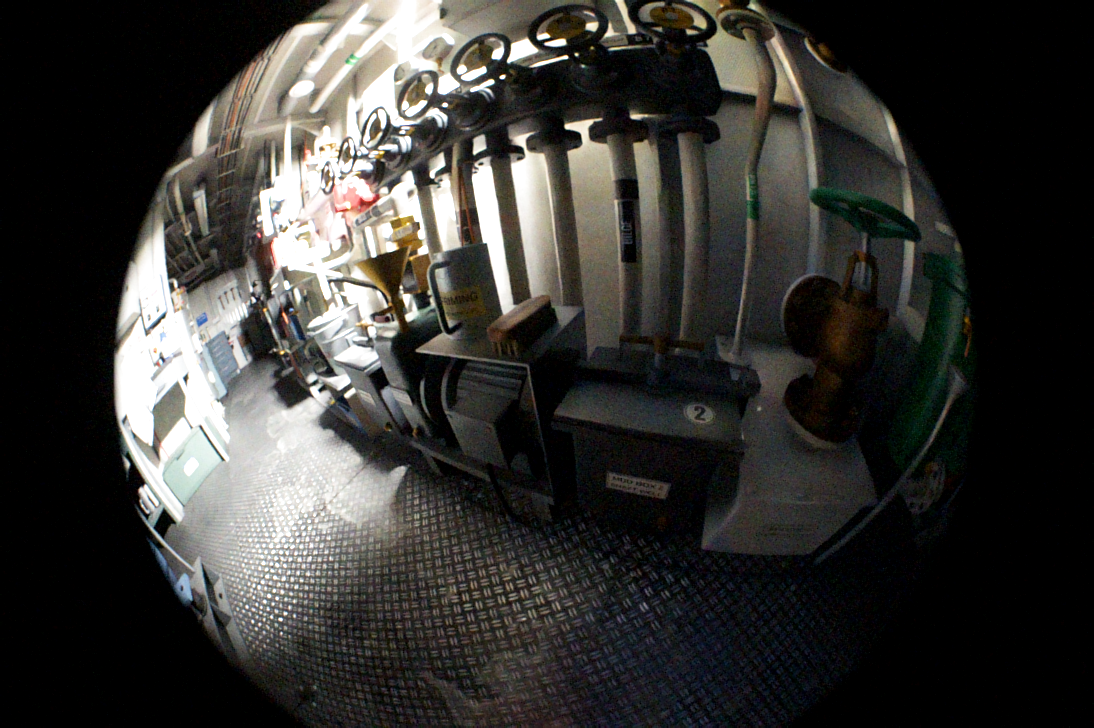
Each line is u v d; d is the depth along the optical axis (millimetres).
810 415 329
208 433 683
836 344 261
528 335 408
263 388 1755
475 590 486
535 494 565
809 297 366
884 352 443
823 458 329
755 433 444
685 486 364
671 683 221
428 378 574
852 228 360
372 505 706
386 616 389
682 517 409
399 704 165
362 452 934
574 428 373
